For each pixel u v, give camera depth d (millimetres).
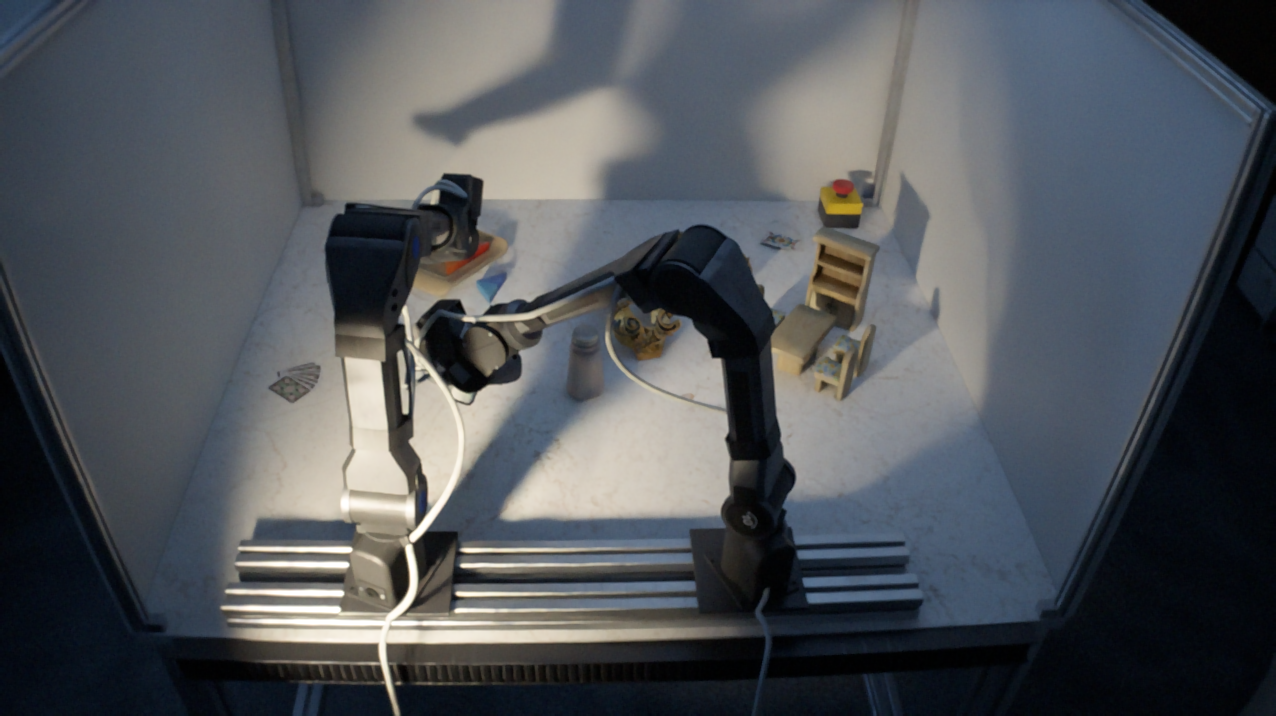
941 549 1281
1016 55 1335
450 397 1032
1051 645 2182
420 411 1455
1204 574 2350
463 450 1056
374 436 1017
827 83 1838
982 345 1481
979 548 1283
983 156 1465
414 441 1405
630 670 1148
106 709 1941
